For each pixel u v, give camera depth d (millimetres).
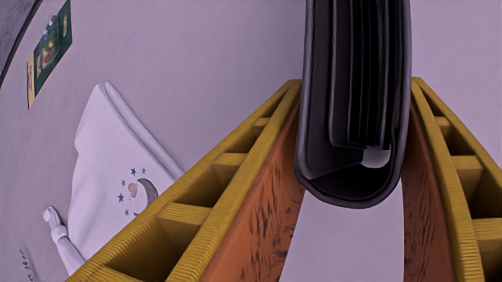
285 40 130
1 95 356
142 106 172
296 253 123
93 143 176
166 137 161
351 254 112
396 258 102
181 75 158
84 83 209
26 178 273
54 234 204
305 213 123
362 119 64
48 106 243
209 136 148
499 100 84
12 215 310
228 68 144
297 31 128
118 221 163
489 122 86
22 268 302
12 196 307
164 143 162
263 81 135
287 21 130
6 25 328
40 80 257
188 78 156
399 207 104
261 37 136
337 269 114
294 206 52
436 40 98
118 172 162
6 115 329
